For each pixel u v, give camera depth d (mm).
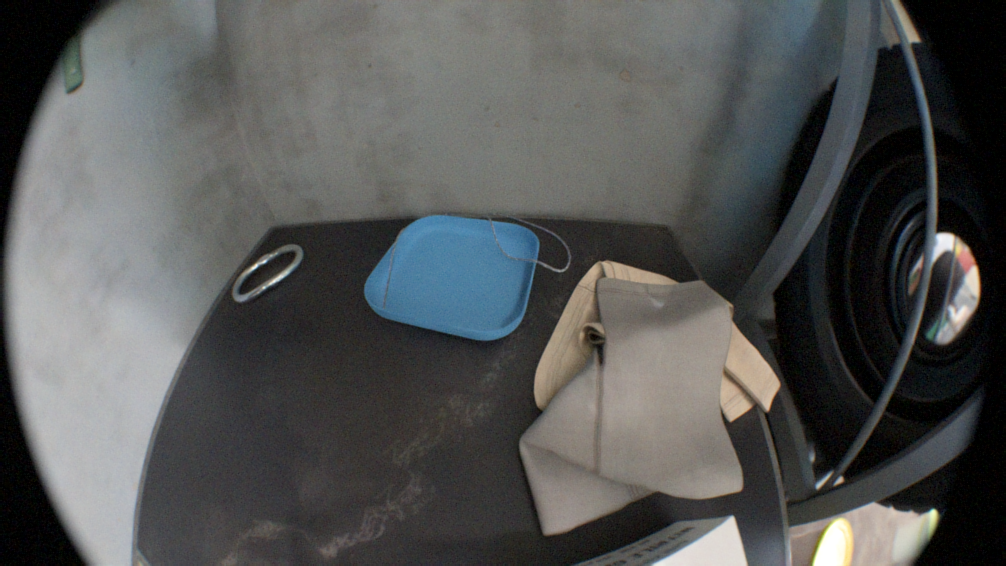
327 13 208
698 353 211
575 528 153
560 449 174
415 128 351
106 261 99
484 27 250
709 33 208
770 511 122
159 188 173
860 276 311
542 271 339
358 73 283
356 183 411
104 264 96
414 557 136
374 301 298
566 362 242
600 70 283
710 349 212
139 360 147
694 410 202
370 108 323
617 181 403
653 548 110
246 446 173
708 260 508
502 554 142
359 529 146
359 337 271
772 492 135
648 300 283
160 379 179
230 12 148
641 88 292
